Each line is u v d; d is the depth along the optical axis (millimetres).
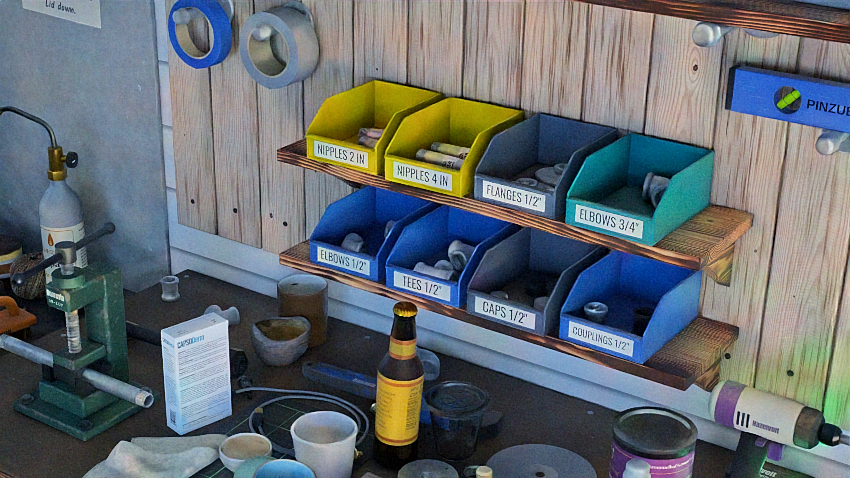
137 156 2268
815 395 1664
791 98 1502
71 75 2299
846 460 1689
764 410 1516
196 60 2019
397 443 1696
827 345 1632
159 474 1659
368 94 1880
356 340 2056
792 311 1644
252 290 2220
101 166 2332
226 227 2186
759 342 1691
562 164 1716
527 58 1747
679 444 1537
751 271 1659
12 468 1701
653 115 1667
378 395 1685
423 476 1683
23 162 2457
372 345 2041
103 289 1794
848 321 1606
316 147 1773
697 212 1621
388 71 1887
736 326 1692
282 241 2121
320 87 1971
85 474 1688
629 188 1692
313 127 1782
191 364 1758
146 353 2003
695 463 1744
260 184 2109
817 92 1477
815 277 1612
